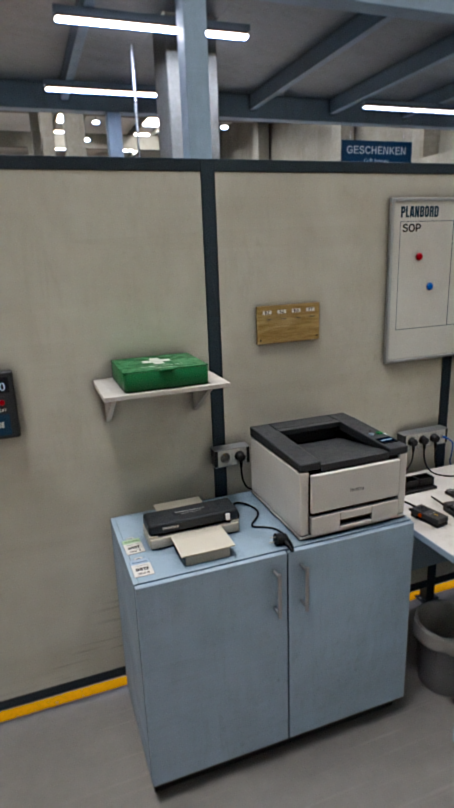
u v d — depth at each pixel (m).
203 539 1.644
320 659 1.781
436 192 2.099
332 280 2.034
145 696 1.577
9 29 4.621
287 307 1.980
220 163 1.786
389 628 1.858
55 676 2.026
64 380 1.780
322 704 1.833
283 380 2.063
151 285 1.805
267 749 1.863
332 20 4.712
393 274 2.103
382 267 2.095
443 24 4.896
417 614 2.113
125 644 1.939
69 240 1.684
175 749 1.661
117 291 1.771
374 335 2.157
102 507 1.931
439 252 2.152
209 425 2.000
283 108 6.957
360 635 1.818
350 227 2.008
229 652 1.644
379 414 2.258
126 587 1.670
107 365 1.817
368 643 1.840
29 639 1.955
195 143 3.602
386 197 2.030
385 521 1.788
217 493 2.078
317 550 1.668
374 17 4.392
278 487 1.785
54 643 1.993
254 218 1.873
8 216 1.610
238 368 1.986
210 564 1.581
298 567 1.658
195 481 2.035
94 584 1.992
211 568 1.566
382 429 2.282
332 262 2.016
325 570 1.698
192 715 1.652
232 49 5.280
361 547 1.727
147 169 1.712
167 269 1.811
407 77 5.794
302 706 1.803
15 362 1.714
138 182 1.714
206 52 3.492
